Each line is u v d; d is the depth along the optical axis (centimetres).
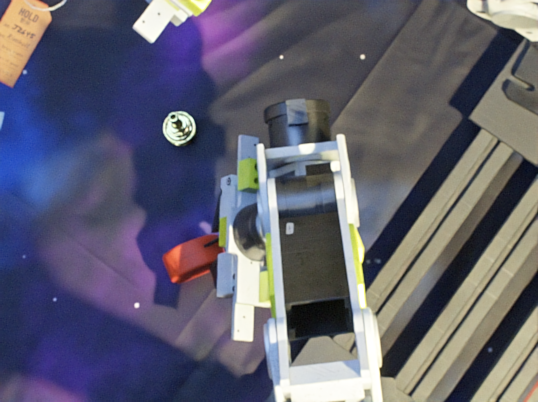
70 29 151.3
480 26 148.4
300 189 113.9
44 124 149.9
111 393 145.0
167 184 148.0
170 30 150.6
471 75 147.7
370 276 145.1
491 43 148.1
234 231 130.9
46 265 147.5
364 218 146.1
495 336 143.3
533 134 141.6
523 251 140.5
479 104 142.4
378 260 145.3
